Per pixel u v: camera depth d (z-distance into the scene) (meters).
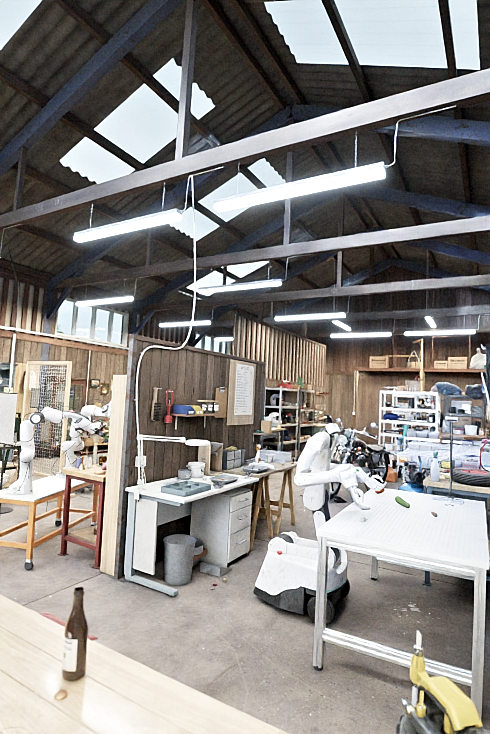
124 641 2.549
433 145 6.470
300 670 2.356
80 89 5.233
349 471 2.766
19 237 8.017
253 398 5.308
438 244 10.266
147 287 11.261
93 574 3.473
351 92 6.013
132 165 6.946
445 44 4.256
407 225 10.488
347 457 6.994
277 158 7.986
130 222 4.521
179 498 3.191
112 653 1.210
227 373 4.812
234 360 4.914
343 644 2.304
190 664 2.362
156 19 4.706
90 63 5.129
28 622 1.343
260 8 5.010
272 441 9.570
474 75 2.919
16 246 8.252
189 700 1.036
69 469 3.889
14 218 5.653
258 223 9.831
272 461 5.153
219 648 2.533
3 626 1.310
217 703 1.030
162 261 10.209
